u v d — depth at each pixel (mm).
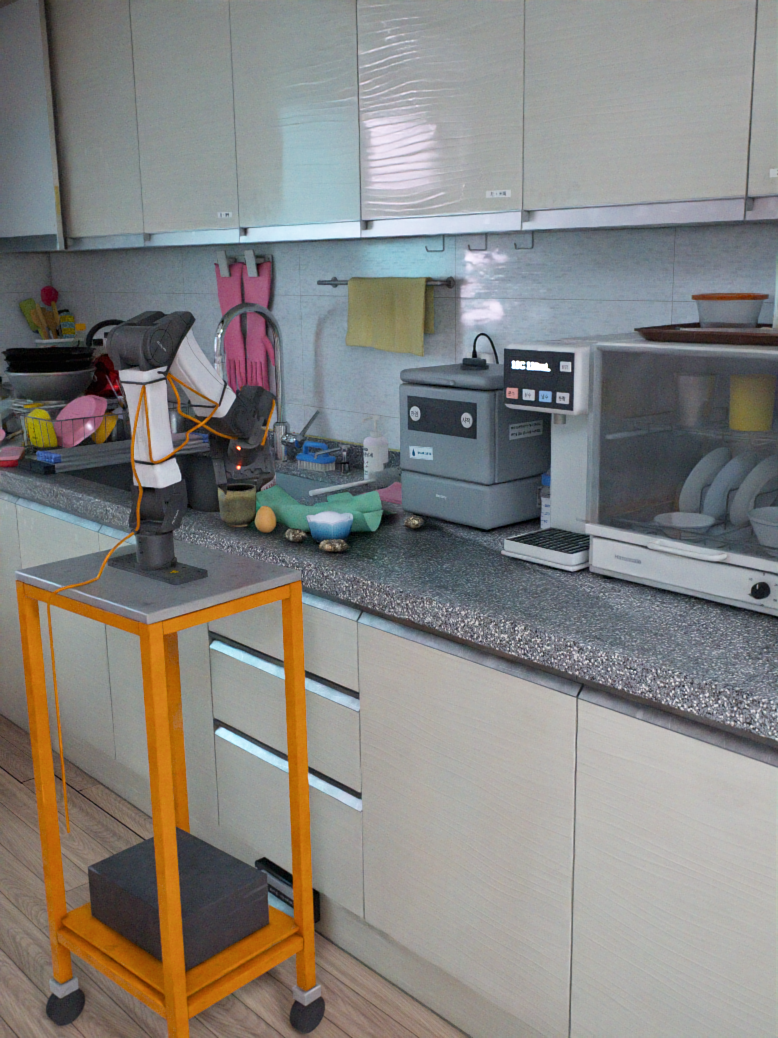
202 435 3283
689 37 1713
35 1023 2098
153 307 3619
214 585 1793
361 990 2177
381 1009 2121
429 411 2285
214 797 2492
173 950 1780
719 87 1690
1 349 4043
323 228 2460
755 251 2023
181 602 1705
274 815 2314
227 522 2318
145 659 1674
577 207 1927
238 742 2384
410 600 1847
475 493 2227
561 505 2104
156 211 2932
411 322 2642
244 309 2909
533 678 1698
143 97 2889
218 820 2497
